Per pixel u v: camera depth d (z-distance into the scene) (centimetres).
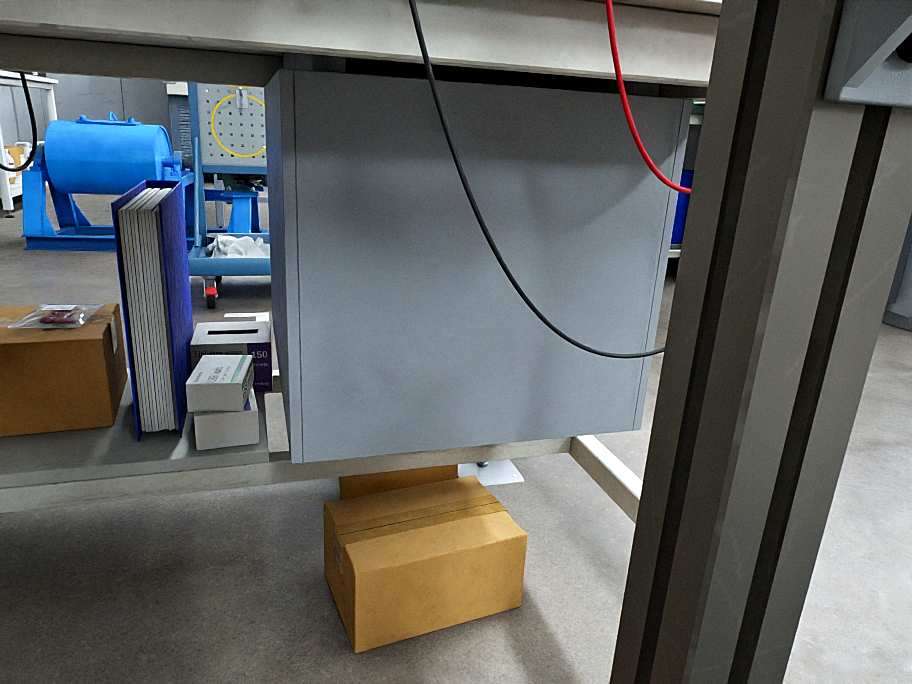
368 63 104.3
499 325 69.3
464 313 67.7
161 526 103.4
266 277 263.5
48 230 288.4
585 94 64.0
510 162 63.9
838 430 18.2
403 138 60.2
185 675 76.4
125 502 109.1
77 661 77.5
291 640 82.4
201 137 241.3
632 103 65.7
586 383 75.1
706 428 18.6
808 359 18.0
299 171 58.4
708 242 18.2
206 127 240.7
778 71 15.5
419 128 60.3
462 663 80.4
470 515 89.9
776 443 17.8
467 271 66.3
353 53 40.7
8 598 86.7
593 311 72.3
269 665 78.5
